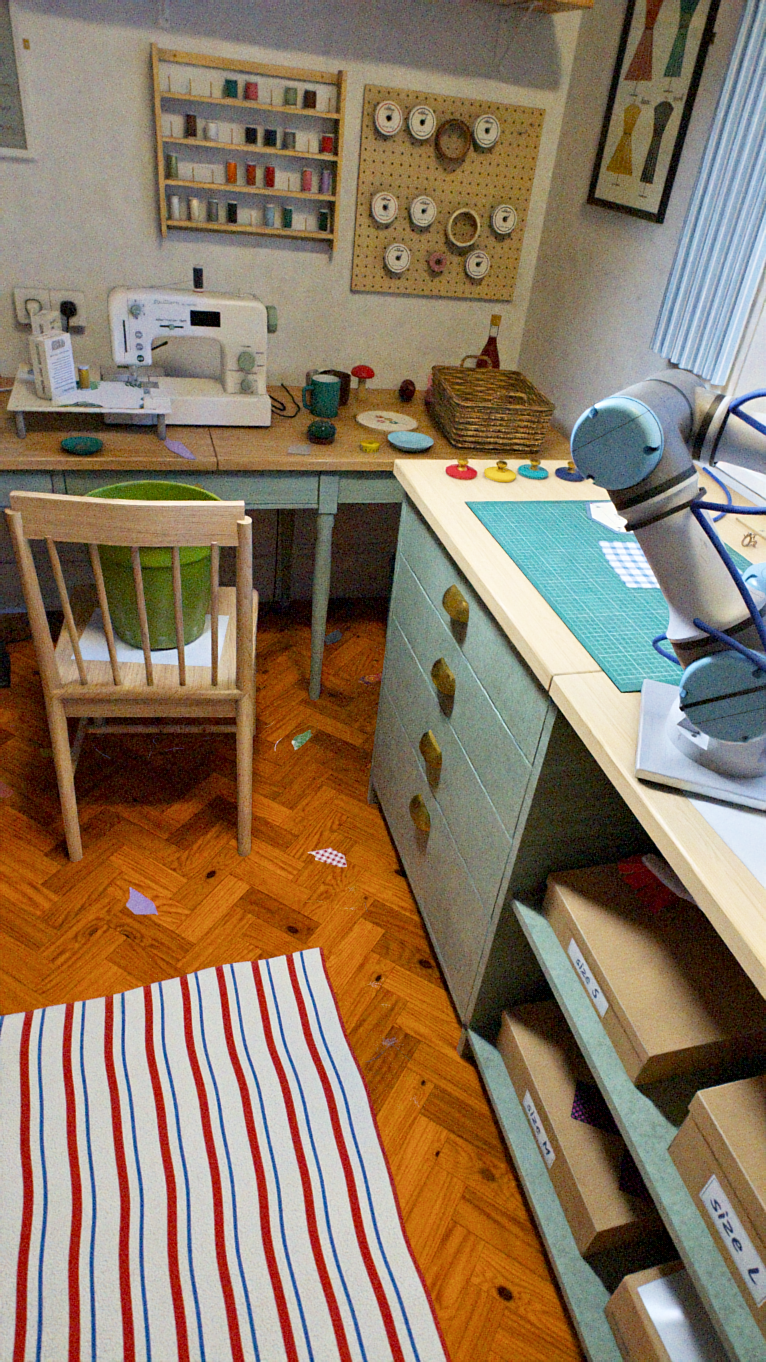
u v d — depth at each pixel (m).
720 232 1.555
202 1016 1.554
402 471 1.553
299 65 2.016
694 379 0.763
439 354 2.532
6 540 2.499
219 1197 1.307
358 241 2.267
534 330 2.489
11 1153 1.324
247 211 2.167
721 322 1.579
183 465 1.877
